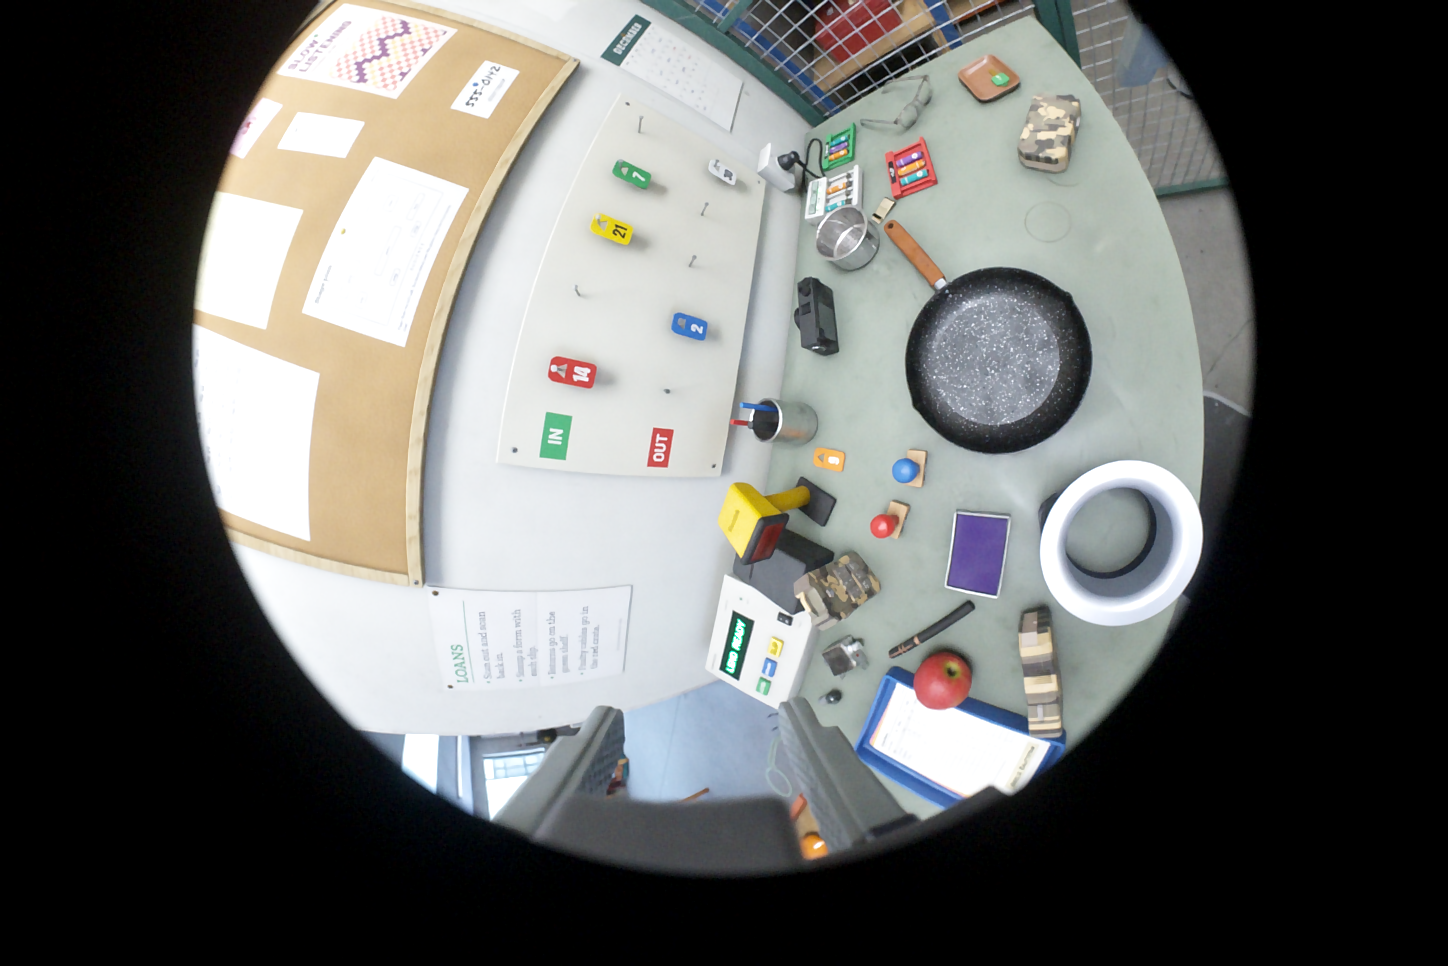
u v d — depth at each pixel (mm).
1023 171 268
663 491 427
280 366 131
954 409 310
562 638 300
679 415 439
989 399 277
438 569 227
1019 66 250
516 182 319
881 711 221
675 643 408
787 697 309
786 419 442
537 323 329
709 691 1444
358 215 190
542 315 333
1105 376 175
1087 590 107
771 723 1010
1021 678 131
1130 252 157
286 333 137
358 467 185
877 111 506
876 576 326
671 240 445
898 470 301
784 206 629
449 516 251
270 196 106
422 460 234
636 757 1776
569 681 287
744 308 524
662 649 391
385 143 198
